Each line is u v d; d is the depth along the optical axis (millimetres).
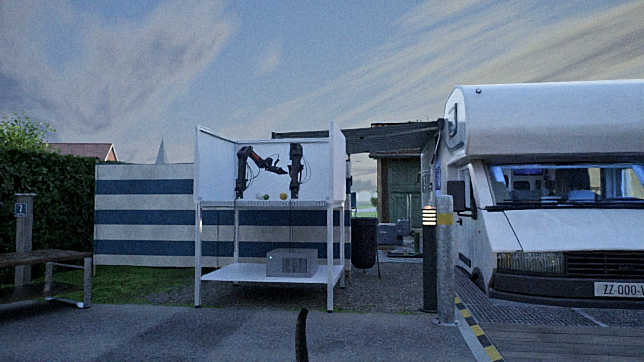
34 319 3319
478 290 4358
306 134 6905
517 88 4741
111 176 5147
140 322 3235
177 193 5024
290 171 3982
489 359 2482
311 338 2859
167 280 4903
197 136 3719
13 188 4712
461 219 5683
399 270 5568
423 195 9981
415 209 13604
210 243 4943
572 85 4699
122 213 5116
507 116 4548
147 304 3787
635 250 3675
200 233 3699
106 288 4413
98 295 4143
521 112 4539
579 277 3769
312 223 4783
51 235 5253
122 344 2745
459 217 5869
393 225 8549
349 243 4707
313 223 4782
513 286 3923
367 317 3363
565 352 2597
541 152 4567
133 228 5092
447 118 6008
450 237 3188
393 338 2857
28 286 3734
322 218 4774
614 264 3707
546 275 3801
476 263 4805
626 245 3705
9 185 4689
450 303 3164
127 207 5112
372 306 3695
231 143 4596
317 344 2741
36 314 3463
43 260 3379
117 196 5129
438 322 3161
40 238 5065
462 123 4838
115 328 3085
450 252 3183
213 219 4950
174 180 5043
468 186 5761
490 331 3010
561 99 4529
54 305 3755
